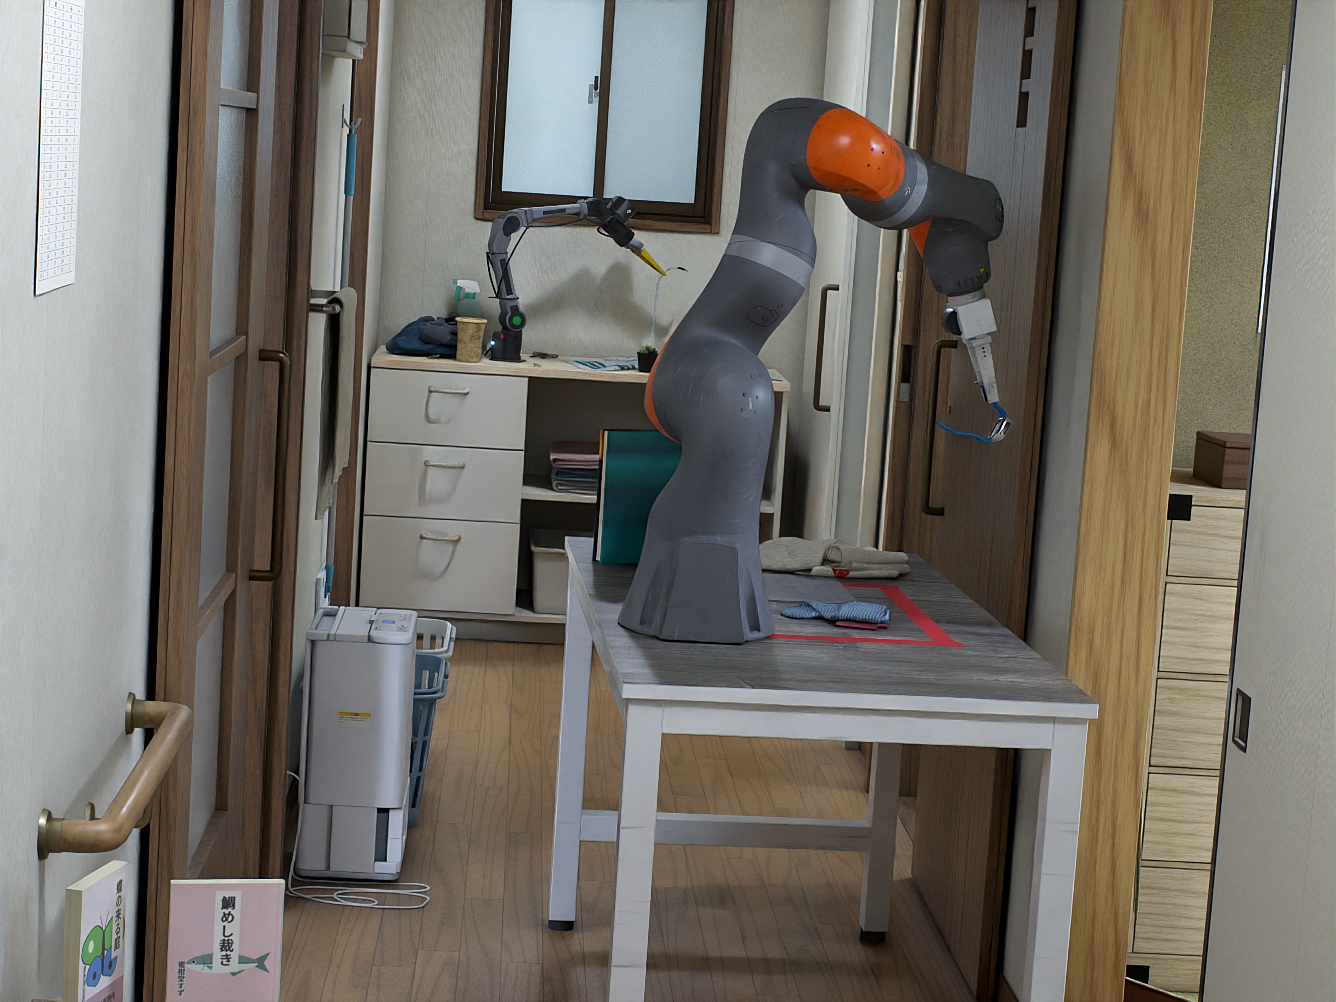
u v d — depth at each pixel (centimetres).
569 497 774.6
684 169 818.5
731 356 396.4
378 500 769.2
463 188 807.8
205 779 379.7
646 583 401.5
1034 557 463.7
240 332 385.8
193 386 324.8
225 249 366.2
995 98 503.5
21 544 241.1
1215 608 476.3
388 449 767.4
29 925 256.9
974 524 499.4
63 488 261.9
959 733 369.1
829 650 396.5
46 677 258.4
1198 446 499.1
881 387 656.5
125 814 265.7
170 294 332.4
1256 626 336.5
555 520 820.5
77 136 257.5
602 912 512.3
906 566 474.5
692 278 814.8
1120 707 427.4
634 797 365.8
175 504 326.5
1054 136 450.7
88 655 283.7
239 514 389.3
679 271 814.3
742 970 481.6
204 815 381.1
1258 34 507.0
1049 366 460.3
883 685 372.5
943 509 535.3
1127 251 417.7
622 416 817.3
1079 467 431.0
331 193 590.0
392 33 795.4
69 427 263.3
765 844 499.9
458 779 610.8
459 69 803.0
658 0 811.3
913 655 396.9
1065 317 449.1
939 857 516.9
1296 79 332.9
